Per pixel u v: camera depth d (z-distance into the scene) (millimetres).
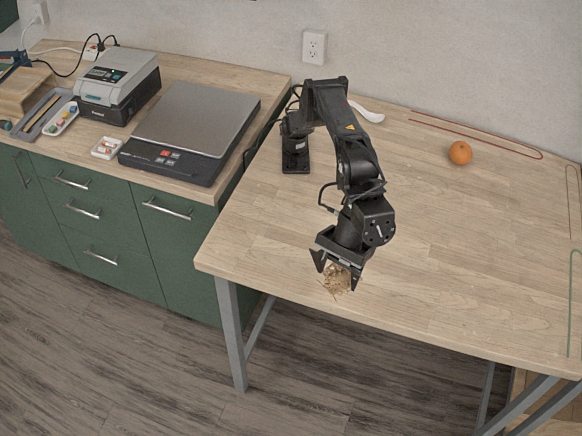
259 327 1835
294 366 1949
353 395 1872
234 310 1380
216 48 1677
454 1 1251
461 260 1183
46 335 1974
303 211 1270
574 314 1079
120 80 1394
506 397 1847
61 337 1975
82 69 1698
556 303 1101
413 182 1348
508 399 1647
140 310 2086
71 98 1552
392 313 1087
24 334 1965
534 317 1077
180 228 1502
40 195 1697
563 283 1139
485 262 1180
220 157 1325
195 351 1976
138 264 1786
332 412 1826
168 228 1527
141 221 1556
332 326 2068
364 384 1902
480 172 1385
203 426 1773
